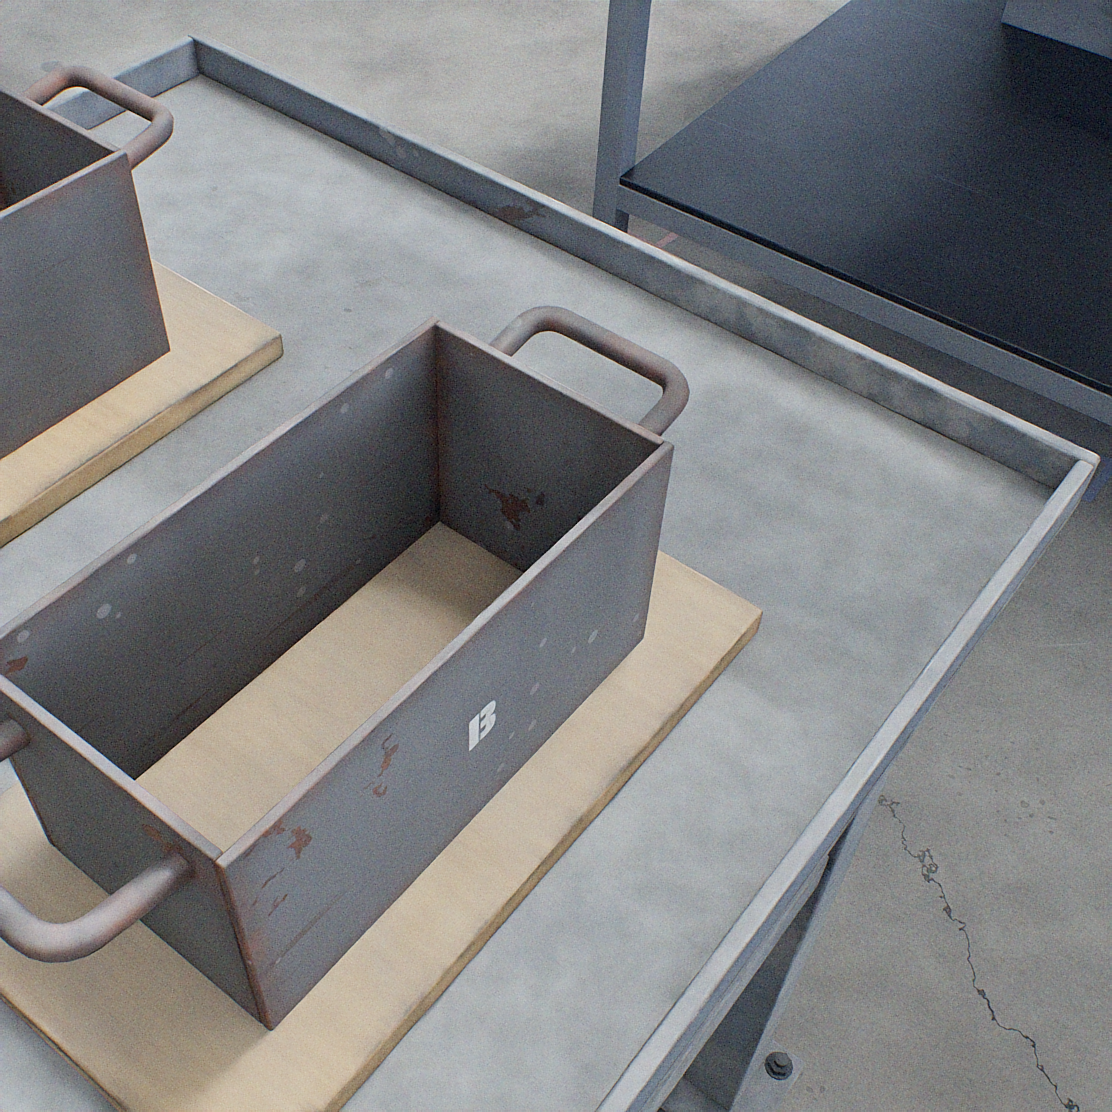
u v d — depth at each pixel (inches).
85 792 15.33
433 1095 17.00
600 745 19.93
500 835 18.86
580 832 19.44
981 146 70.46
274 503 18.54
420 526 22.33
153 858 15.19
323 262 28.50
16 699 14.88
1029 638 60.00
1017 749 55.97
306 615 20.76
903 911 50.82
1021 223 65.85
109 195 22.38
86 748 14.49
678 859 19.38
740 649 21.81
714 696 21.34
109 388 24.63
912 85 74.43
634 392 26.13
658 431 19.06
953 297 61.62
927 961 49.51
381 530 21.34
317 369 26.20
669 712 20.39
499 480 20.93
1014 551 22.38
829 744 20.82
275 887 14.81
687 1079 45.67
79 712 17.33
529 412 19.40
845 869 34.78
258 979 15.69
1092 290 62.42
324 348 26.63
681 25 96.87
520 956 18.29
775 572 23.15
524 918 18.67
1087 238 65.23
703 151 69.03
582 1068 17.31
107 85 24.20
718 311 27.31
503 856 18.64
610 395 26.04
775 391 26.32
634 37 61.76
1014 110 73.07
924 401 25.40
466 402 20.23
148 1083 16.38
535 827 18.97
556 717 19.73
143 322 24.50
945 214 66.10
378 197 30.19
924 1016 48.10
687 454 25.03
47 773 15.96
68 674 16.76
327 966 17.26
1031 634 60.16
